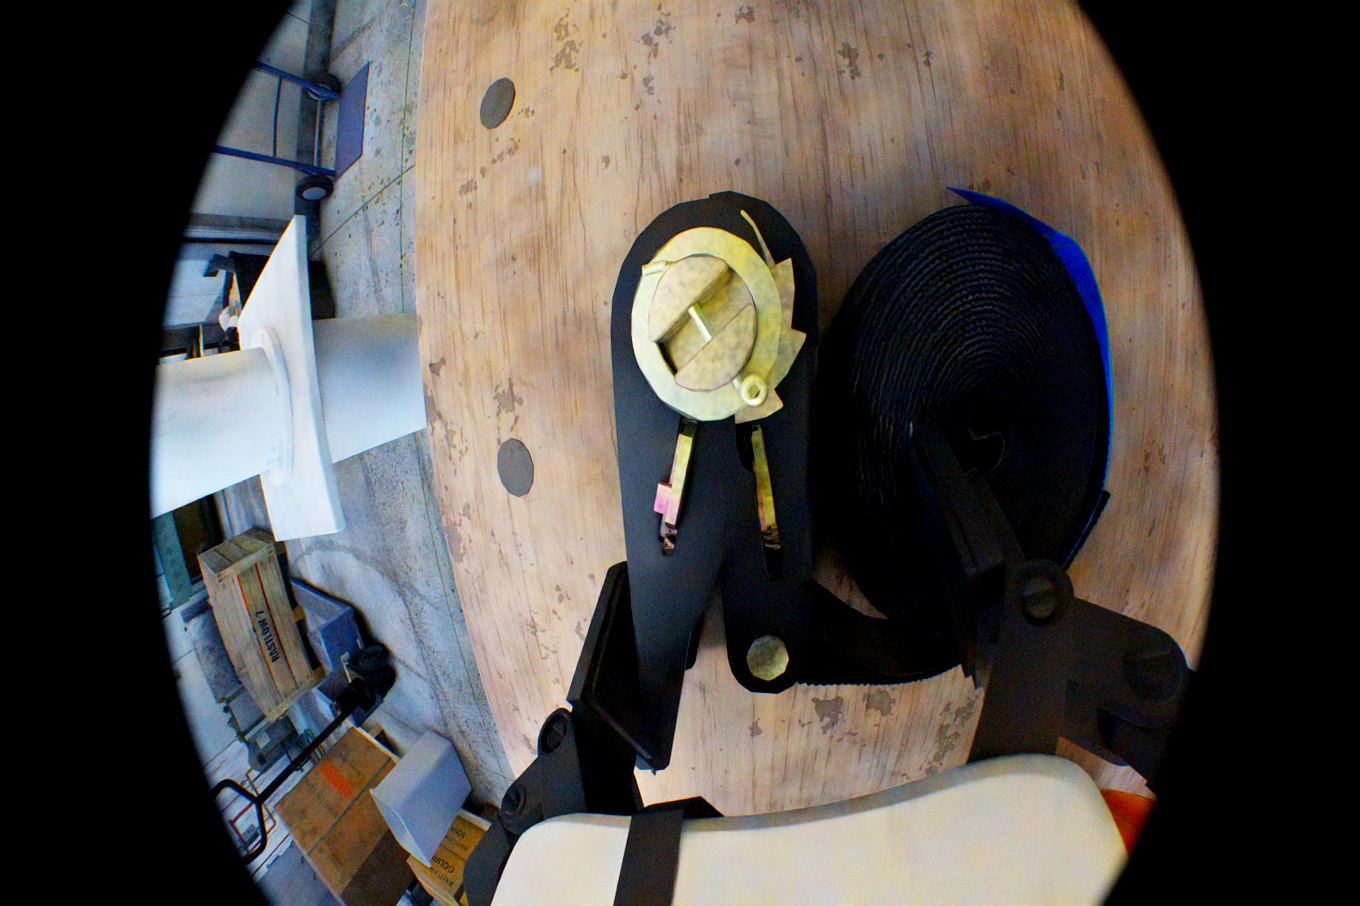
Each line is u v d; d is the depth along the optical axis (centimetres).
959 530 5.7
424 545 137.1
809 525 8.1
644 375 7.3
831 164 9.9
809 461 7.8
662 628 8.7
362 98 100.7
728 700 14.6
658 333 6.6
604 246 11.9
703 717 15.0
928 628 9.7
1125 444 8.7
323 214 118.0
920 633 10.9
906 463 9.0
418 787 137.1
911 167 9.3
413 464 129.5
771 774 15.1
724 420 7.4
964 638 5.9
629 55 10.2
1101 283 8.0
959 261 8.1
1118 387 8.5
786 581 8.4
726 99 10.0
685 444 7.3
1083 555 10.1
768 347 6.8
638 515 8.2
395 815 136.9
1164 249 6.6
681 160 10.8
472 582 16.3
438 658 151.9
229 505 230.5
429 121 12.0
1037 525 8.3
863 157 9.6
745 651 9.0
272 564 174.9
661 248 6.8
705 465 7.7
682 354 7.5
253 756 242.4
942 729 12.9
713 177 10.7
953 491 6.1
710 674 14.5
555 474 14.0
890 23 8.1
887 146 9.3
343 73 100.2
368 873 126.2
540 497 14.4
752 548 8.4
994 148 8.3
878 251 10.2
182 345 126.5
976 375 8.1
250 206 81.8
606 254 11.9
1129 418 8.5
